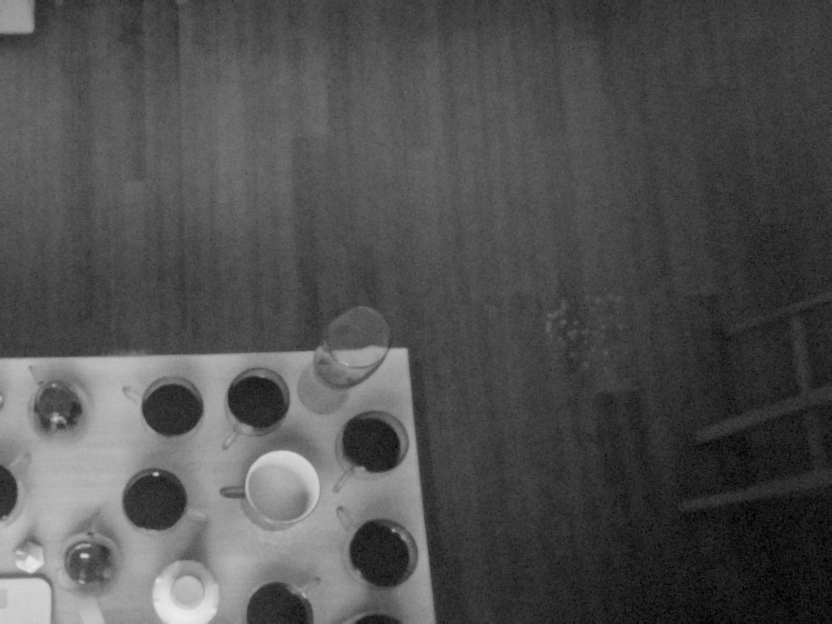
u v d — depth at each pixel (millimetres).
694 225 2012
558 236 2013
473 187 2047
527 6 2156
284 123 2097
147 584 1000
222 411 1051
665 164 2050
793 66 2099
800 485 1581
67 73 2137
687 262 1991
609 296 1975
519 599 1815
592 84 2103
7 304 1993
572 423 1905
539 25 2143
